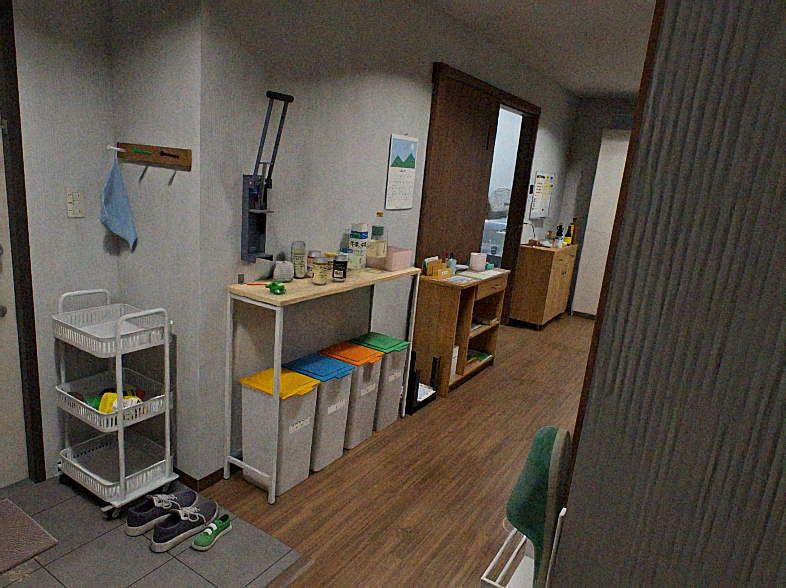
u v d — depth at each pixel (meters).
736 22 0.453
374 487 2.462
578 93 5.701
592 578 0.599
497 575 1.993
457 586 1.922
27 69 1.929
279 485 2.317
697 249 0.495
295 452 2.354
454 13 3.219
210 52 1.920
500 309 4.065
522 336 5.006
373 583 1.900
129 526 2.012
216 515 2.144
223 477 2.417
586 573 0.602
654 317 0.523
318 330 2.796
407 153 3.159
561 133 5.676
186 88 1.955
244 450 2.388
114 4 2.102
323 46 2.397
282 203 2.382
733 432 0.502
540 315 5.172
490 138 4.045
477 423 3.185
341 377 2.459
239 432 2.451
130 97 2.139
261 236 2.295
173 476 2.272
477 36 3.621
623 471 0.562
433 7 3.090
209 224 2.071
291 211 2.441
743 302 0.482
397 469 2.625
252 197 2.221
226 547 2.005
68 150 2.102
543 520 0.758
